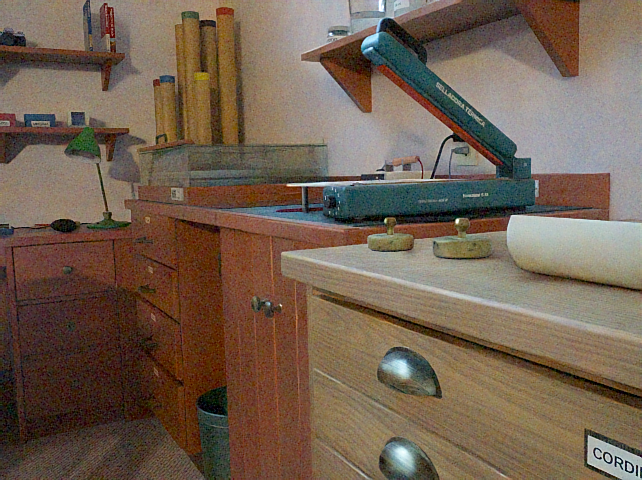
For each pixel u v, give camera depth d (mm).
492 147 1198
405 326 671
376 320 711
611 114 1233
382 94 1916
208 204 1782
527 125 1422
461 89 1605
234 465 1549
